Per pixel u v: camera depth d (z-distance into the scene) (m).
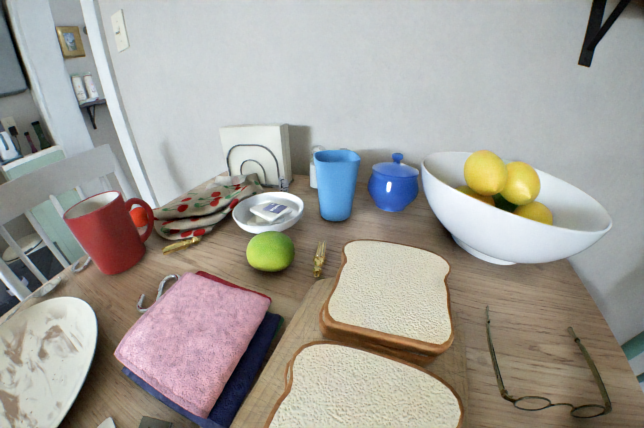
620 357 0.132
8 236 0.315
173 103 0.555
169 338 0.155
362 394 0.116
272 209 0.329
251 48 0.406
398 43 0.320
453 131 0.369
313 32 0.354
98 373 0.152
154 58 0.487
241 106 0.495
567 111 0.265
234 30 0.392
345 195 0.319
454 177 0.355
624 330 0.397
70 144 1.018
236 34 0.396
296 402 0.114
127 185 0.550
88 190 1.190
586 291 0.205
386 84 0.368
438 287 0.180
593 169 0.287
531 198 0.235
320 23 0.340
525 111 0.298
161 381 0.129
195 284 0.204
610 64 0.195
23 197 0.334
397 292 0.178
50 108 0.855
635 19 0.142
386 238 0.313
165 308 0.179
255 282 0.251
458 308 0.210
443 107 0.353
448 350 0.158
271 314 0.195
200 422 0.122
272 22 0.362
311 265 0.272
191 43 0.435
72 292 0.229
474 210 0.197
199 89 0.503
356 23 0.322
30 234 0.978
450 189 0.215
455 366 0.146
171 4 0.386
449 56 0.302
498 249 0.205
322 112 0.441
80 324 0.180
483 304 0.211
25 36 0.609
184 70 0.484
